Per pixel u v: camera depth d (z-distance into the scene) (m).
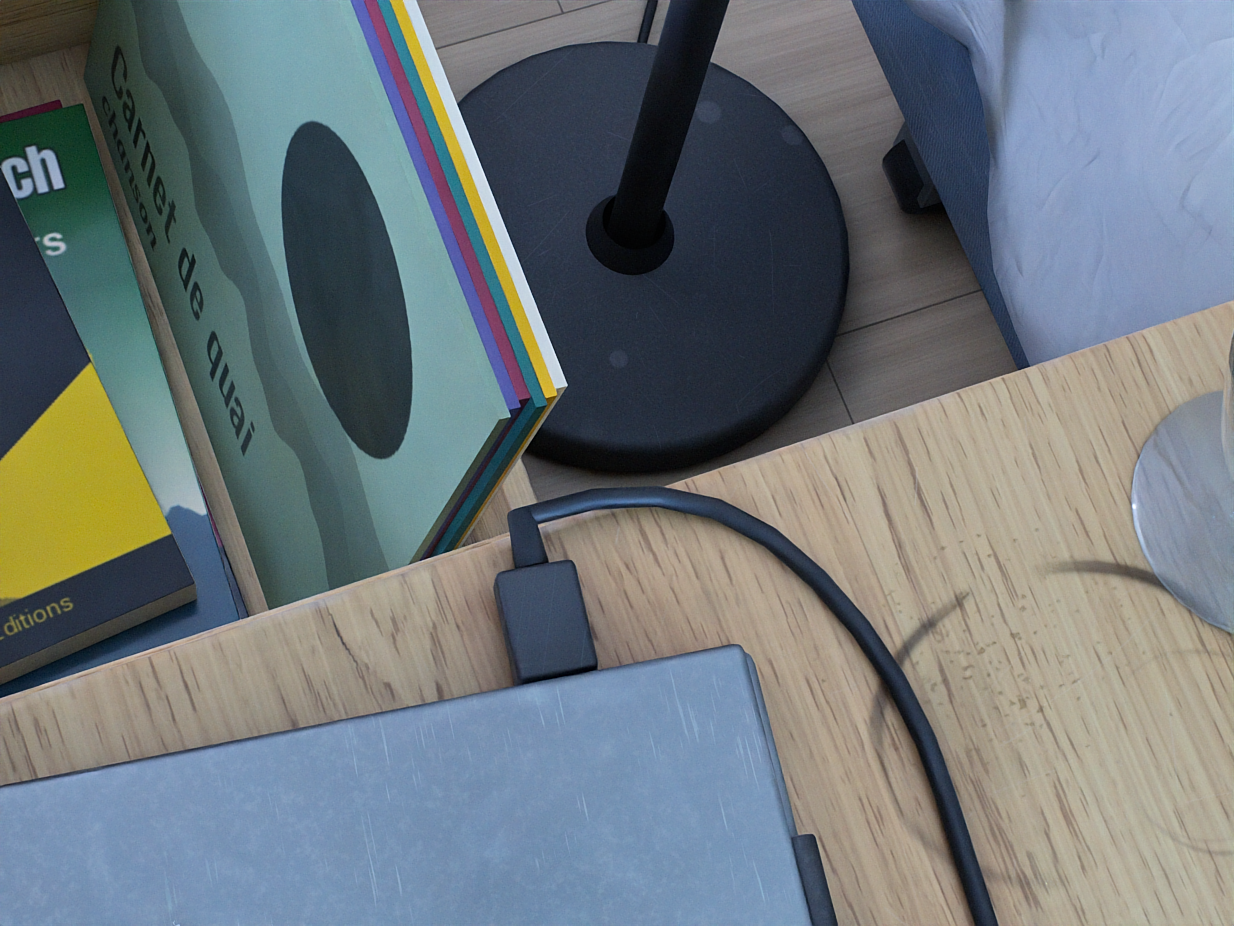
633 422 1.116
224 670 0.646
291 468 1.005
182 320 1.100
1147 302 0.883
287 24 0.887
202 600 1.063
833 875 0.647
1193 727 0.672
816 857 0.628
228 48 0.953
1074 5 0.863
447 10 1.203
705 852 0.622
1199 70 0.800
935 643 0.671
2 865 0.600
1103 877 0.655
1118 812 0.662
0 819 0.604
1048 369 0.702
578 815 0.621
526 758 0.624
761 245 1.150
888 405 1.163
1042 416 0.697
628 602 0.665
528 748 0.625
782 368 1.133
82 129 1.128
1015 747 0.664
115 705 0.639
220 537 1.083
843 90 1.215
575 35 1.207
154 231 1.107
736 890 0.619
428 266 0.818
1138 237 0.867
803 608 0.670
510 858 0.615
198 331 1.081
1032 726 0.667
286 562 1.042
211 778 0.613
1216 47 0.792
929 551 0.680
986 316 1.184
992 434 0.693
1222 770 0.669
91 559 1.040
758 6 1.224
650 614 0.664
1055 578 0.681
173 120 1.041
